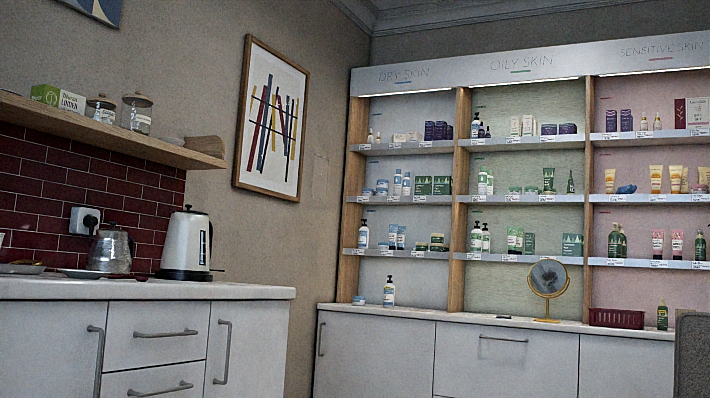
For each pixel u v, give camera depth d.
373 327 2.913
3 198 1.581
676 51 2.633
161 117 2.111
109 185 1.899
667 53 2.649
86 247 1.820
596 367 2.437
